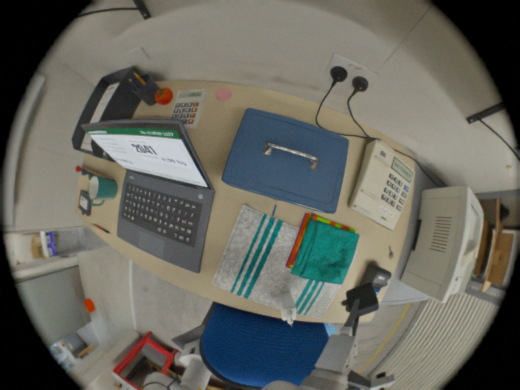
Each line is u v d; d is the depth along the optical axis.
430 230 0.330
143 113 0.409
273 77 0.357
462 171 0.265
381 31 0.107
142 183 0.383
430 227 0.333
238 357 0.243
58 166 0.304
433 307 0.835
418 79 0.152
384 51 0.147
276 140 0.312
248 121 0.314
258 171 0.310
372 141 0.365
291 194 0.308
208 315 0.594
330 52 0.217
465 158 0.209
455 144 0.211
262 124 0.314
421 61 0.107
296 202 0.310
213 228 0.395
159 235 0.377
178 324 1.097
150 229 0.378
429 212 0.351
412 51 0.102
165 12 0.124
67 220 0.410
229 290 0.385
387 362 0.932
